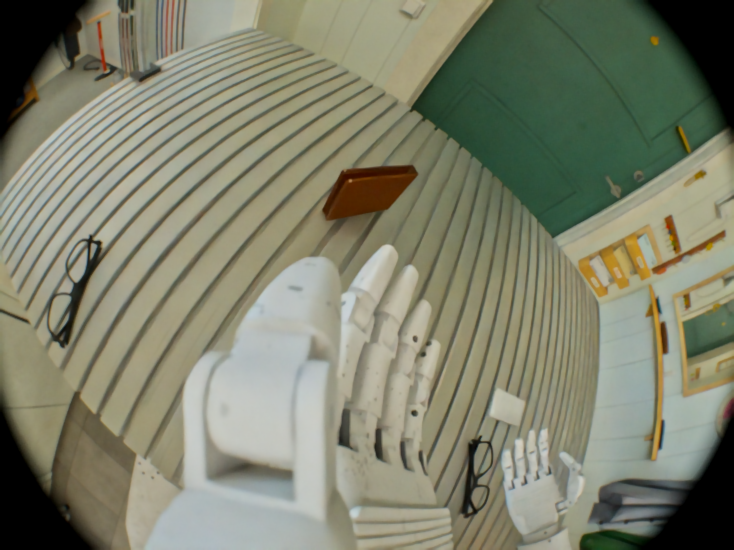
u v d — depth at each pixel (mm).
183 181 282
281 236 317
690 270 547
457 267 422
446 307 383
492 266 465
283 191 340
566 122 635
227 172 314
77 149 204
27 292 125
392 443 87
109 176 230
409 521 53
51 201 169
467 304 403
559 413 426
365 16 587
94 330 177
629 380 693
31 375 246
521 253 527
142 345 204
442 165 513
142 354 201
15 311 190
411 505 62
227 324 266
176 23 635
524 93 643
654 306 660
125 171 245
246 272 284
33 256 140
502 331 418
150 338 211
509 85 649
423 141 520
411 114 549
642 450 432
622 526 232
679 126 314
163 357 220
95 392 154
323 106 438
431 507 70
